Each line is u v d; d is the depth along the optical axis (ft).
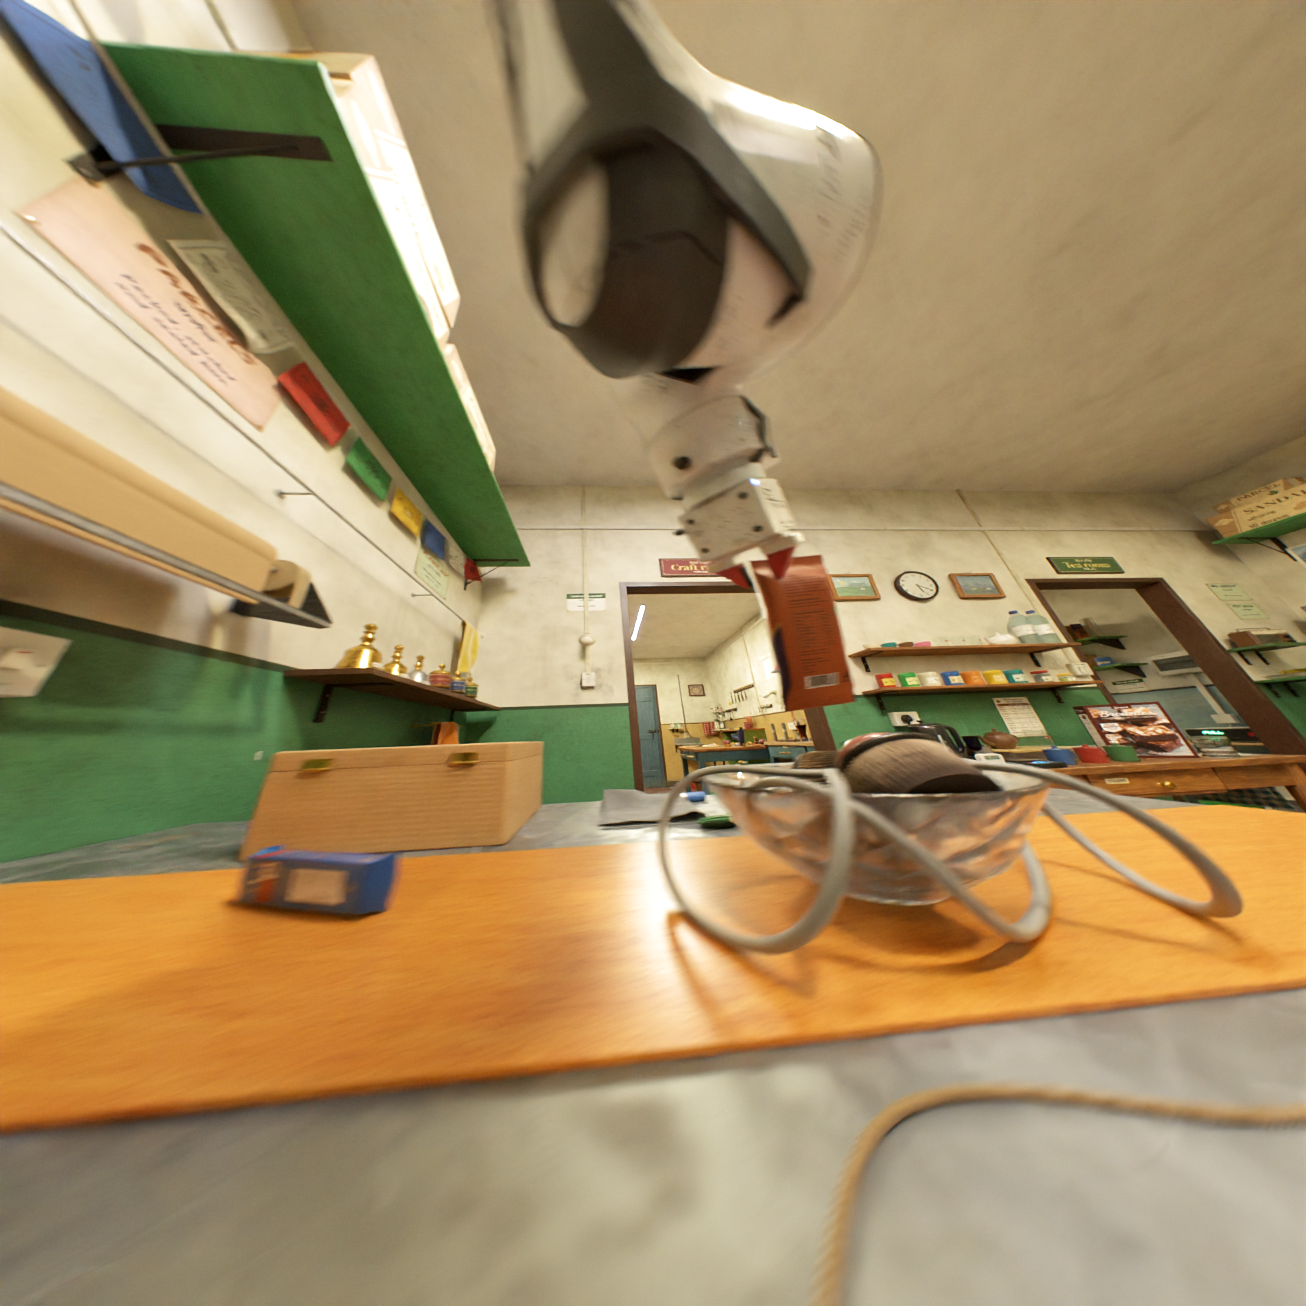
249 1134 0.286
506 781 1.149
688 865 0.818
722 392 0.767
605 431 5.962
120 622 1.432
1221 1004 0.373
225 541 1.454
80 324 1.356
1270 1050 0.320
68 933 0.619
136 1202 0.245
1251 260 4.070
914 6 2.553
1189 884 0.623
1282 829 0.892
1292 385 5.656
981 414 5.944
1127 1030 0.347
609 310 0.483
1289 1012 0.360
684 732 17.229
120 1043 0.373
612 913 0.608
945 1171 0.244
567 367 4.916
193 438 1.725
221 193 1.780
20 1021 0.412
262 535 2.061
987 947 0.472
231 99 1.526
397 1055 0.344
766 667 12.035
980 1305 0.187
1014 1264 0.200
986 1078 0.306
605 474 6.928
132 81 1.476
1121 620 9.142
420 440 3.260
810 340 4.707
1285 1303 0.183
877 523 7.245
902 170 3.303
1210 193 3.532
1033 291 4.275
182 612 1.647
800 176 0.447
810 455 6.671
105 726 1.375
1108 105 3.000
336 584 2.629
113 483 1.121
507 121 2.953
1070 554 7.184
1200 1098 0.283
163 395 1.611
